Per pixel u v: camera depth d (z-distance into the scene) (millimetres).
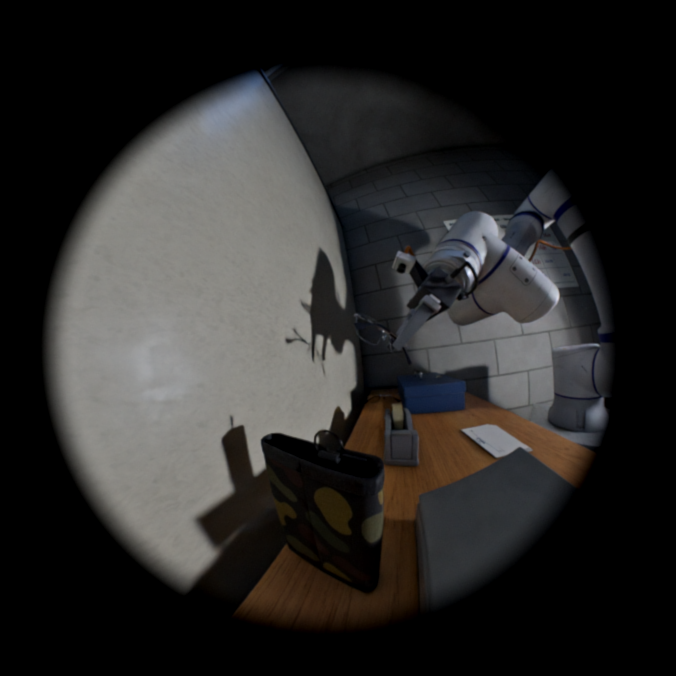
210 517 60
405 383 406
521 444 107
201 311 95
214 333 105
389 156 727
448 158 547
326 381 313
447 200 596
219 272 110
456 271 139
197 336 91
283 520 70
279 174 204
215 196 94
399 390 509
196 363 88
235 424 110
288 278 221
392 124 460
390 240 767
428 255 668
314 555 55
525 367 416
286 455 69
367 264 826
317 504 56
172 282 72
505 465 54
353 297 824
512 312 164
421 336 676
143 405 51
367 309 811
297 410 201
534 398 374
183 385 77
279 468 72
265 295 170
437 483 118
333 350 380
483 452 135
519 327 441
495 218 462
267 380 158
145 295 56
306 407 225
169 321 72
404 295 724
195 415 80
